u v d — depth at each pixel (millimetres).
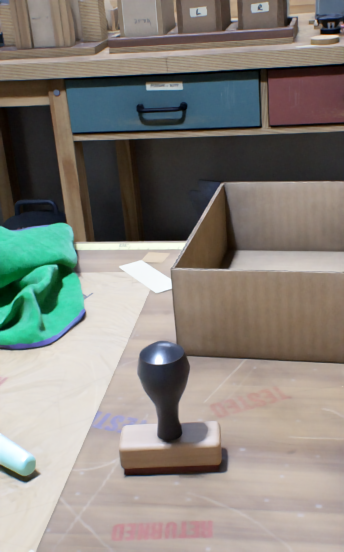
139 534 425
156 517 436
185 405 533
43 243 724
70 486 466
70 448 499
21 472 469
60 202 2666
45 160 2616
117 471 475
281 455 476
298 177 2487
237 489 452
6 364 602
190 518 433
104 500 452
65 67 1826
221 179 2534
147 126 1873
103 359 597
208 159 2516
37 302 657
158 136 1889
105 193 2624
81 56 1870
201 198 2343
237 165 2507
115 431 512
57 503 454
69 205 1999
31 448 502
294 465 467
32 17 1899
